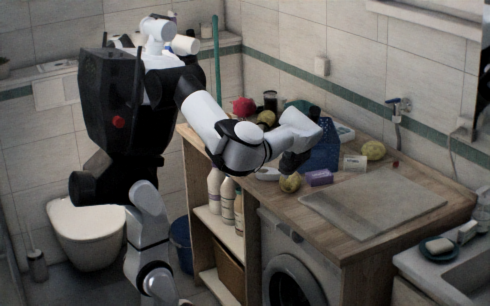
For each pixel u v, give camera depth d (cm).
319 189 197.8
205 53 313.4
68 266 312.3
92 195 173.5
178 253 301.2
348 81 242.8
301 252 197.6
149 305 205.5
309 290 189.9
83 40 297.4
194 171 268.4
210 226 260.1
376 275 170.9
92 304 281.8
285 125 157.7
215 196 264.1
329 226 176.1
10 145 278.0
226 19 331.5
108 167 172.9
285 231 203.9
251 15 304.0
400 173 206.0
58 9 284.4
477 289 167.7
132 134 168.8
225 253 265.7
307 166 207.7
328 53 250.7
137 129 168.9
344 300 167.8
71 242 262.3
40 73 273.5
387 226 172.3
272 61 296.1
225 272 273.0
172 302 203.3
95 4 293.2
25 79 268.9
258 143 142.5
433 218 176.9
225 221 259.7
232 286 269.7
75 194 174.0
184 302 244.6
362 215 178.9
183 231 313.2
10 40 277.7
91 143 300.0
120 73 161.0
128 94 164.8
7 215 290.1
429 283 153.9
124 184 179.0
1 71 266.2
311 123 162.7
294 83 282.2
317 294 188.6
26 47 283.3
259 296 237.5
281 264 203.2
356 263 164.0
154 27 169.6
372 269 168.8
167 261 199.9
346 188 195.4
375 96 228.9
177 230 309.2
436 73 194.7
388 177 201.3
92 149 301.5
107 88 160.2
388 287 176.4
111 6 298.0
